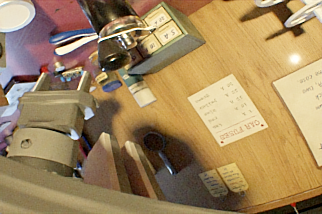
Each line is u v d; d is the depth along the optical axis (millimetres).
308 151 518
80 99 290
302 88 492
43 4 282
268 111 547
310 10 286
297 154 533
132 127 746
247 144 589
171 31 448
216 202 668
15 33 309
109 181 69
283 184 563
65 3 307
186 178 697
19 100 298
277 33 495
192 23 568
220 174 643
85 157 872
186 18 540
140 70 547
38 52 406
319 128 490
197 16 573
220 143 620
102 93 773
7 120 682
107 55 187
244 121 578
